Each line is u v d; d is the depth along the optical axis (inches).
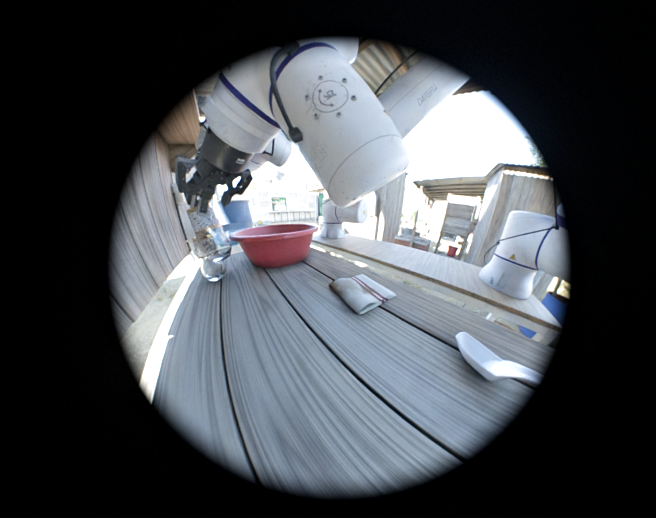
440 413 3.46
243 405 3.67
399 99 5.00
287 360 6.02
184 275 70.40
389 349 6.84
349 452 2.66
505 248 11.09
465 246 80.60
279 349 6.57
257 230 21.23
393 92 4.91
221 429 2.63
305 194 202.23
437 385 4.60
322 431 3.29
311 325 8.49
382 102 5.37
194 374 4.16
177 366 4.14
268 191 159.44
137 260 5.47
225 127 3.43
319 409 4.05
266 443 2.64
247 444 2.45
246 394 4.11
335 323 8.75
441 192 175.12
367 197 106.60
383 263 20.10
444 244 194.43
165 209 10.66
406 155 3.20
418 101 4.95
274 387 4.67
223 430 2.62
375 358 6.36
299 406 4.08
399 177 102.44
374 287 12.71
